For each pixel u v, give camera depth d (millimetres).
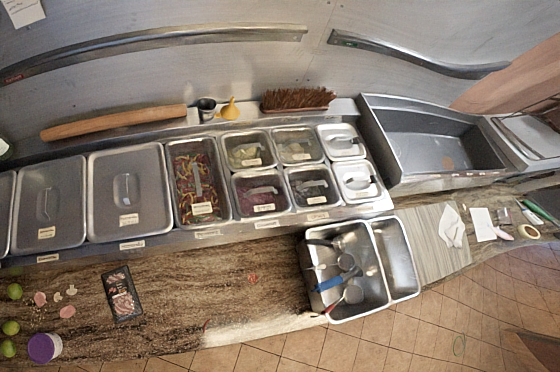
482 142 808
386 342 1541
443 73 561
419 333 1545
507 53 511
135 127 718
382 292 691
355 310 701
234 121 724
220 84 675
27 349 693
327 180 713
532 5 420
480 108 745
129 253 697
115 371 1515
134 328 788
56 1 346
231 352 1553
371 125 726
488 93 657
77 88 595
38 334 708
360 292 777
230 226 670
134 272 844
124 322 794
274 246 870
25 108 609
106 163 718
